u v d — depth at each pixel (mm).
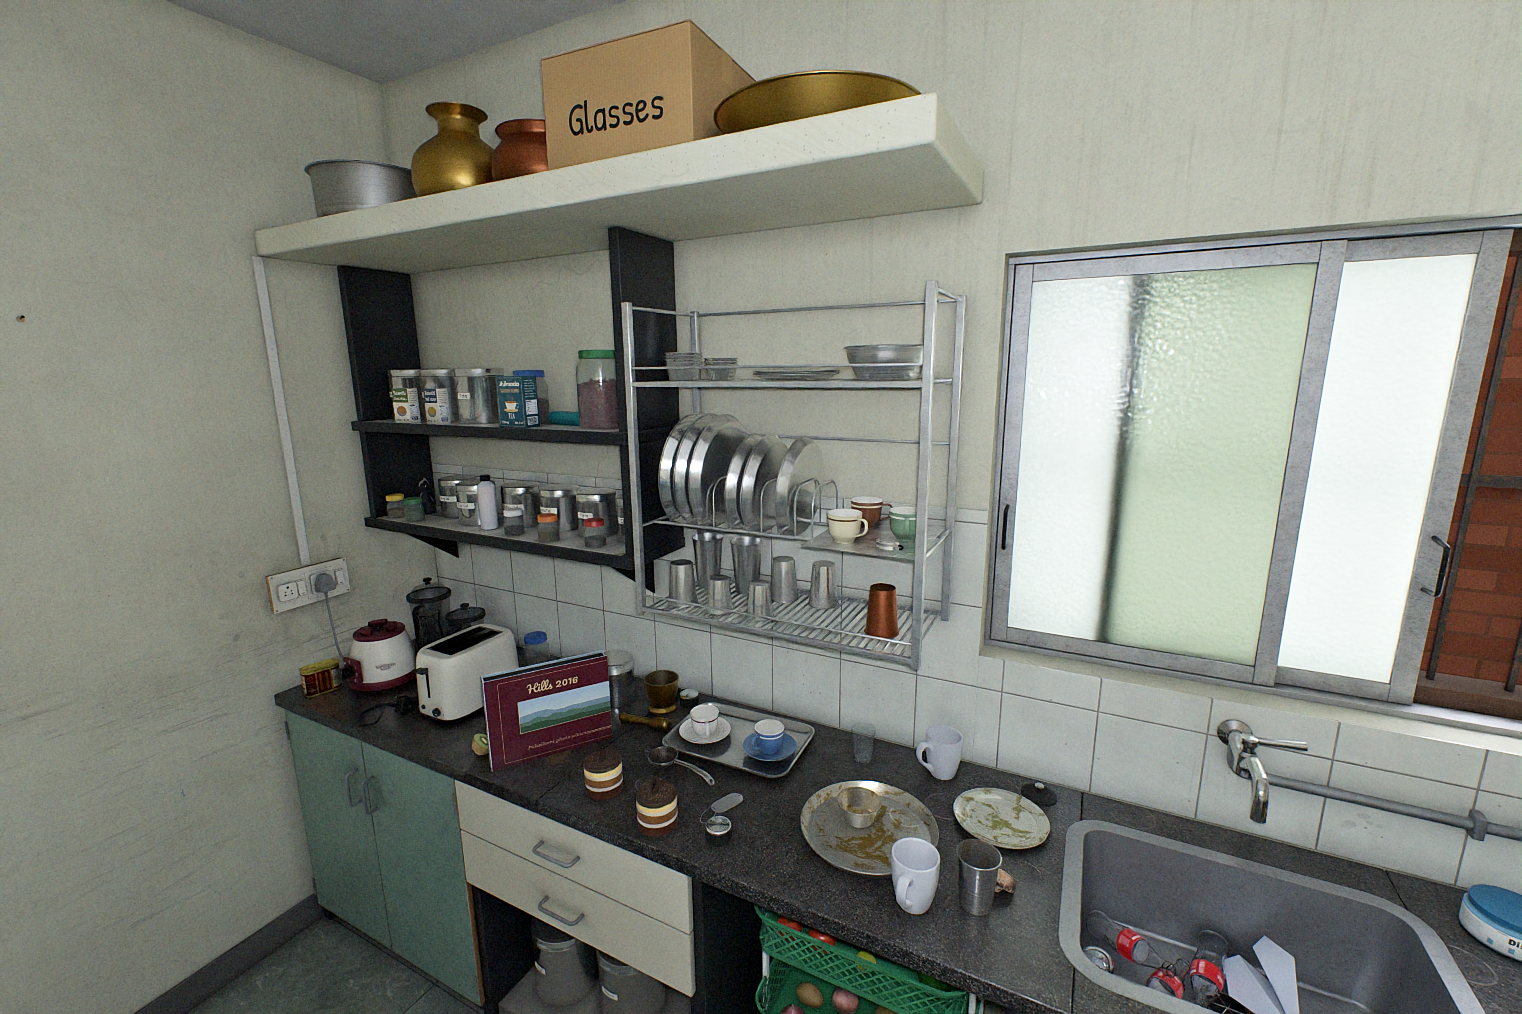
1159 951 1299
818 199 1300
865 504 1479
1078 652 1505
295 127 1907
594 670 1661
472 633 1961
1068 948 1081
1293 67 1102
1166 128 1196
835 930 1147
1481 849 1174
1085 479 1438
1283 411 1255
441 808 1683
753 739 1593
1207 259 1260
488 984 1773
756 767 1583
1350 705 1282
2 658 1477
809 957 1362
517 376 1747
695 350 1720
